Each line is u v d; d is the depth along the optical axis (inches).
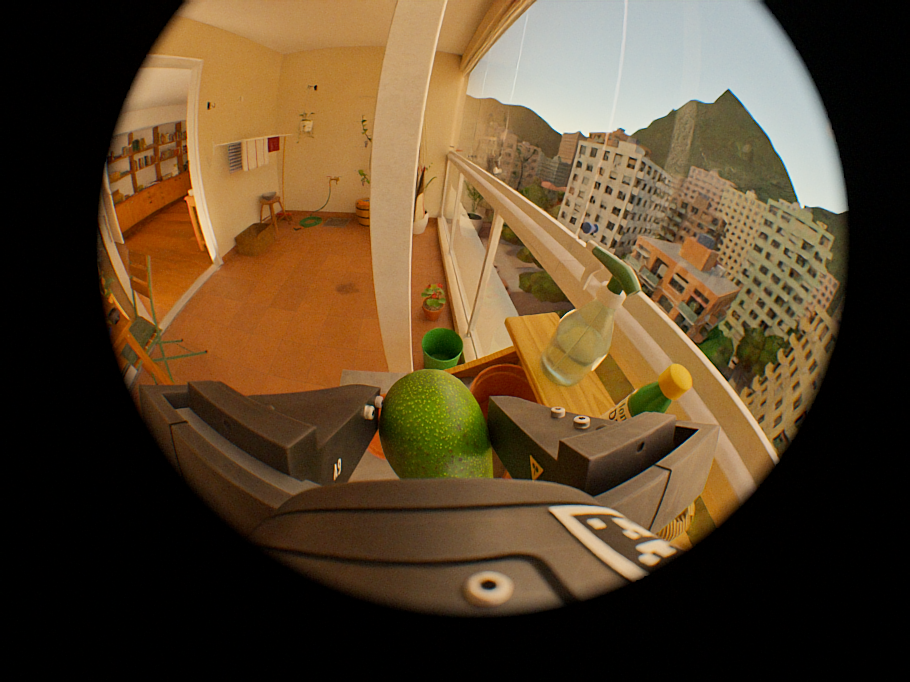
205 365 21.79
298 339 44.10
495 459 10.54
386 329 19.62
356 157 103.52
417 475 2.06
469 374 16.87
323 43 62.51
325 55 70.51
